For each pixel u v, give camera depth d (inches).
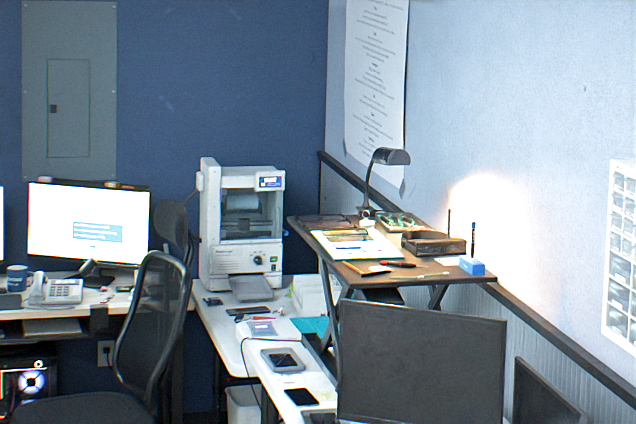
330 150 254.94
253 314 225.53
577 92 150.60
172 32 247.55
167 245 238.64
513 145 168.52
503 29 171.53
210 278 236.45
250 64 252.62
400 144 212.33
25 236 244.33
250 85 253.12
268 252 238.54
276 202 238.68
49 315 223.25
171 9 246.97
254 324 197.85
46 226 240.28
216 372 245.43
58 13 240.98
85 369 250.64
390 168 217.72
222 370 258.51
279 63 254.24
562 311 154.71
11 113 240.88
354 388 154.95
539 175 160.82
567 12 153.04
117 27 244.40
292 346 189.02
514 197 168.29
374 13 225.69
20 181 242.84
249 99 253.40
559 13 155.13
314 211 259.96
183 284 209.07
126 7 244.52
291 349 186.09
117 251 238.20
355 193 235.37
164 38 247.26
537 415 143.30
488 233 176.85
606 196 143.82
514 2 168.00
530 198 163.45
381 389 153.97
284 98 255.38
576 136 150.90
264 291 234.20
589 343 147.95
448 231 178.66
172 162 250.59
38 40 240.54
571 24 152.03
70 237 239.61
